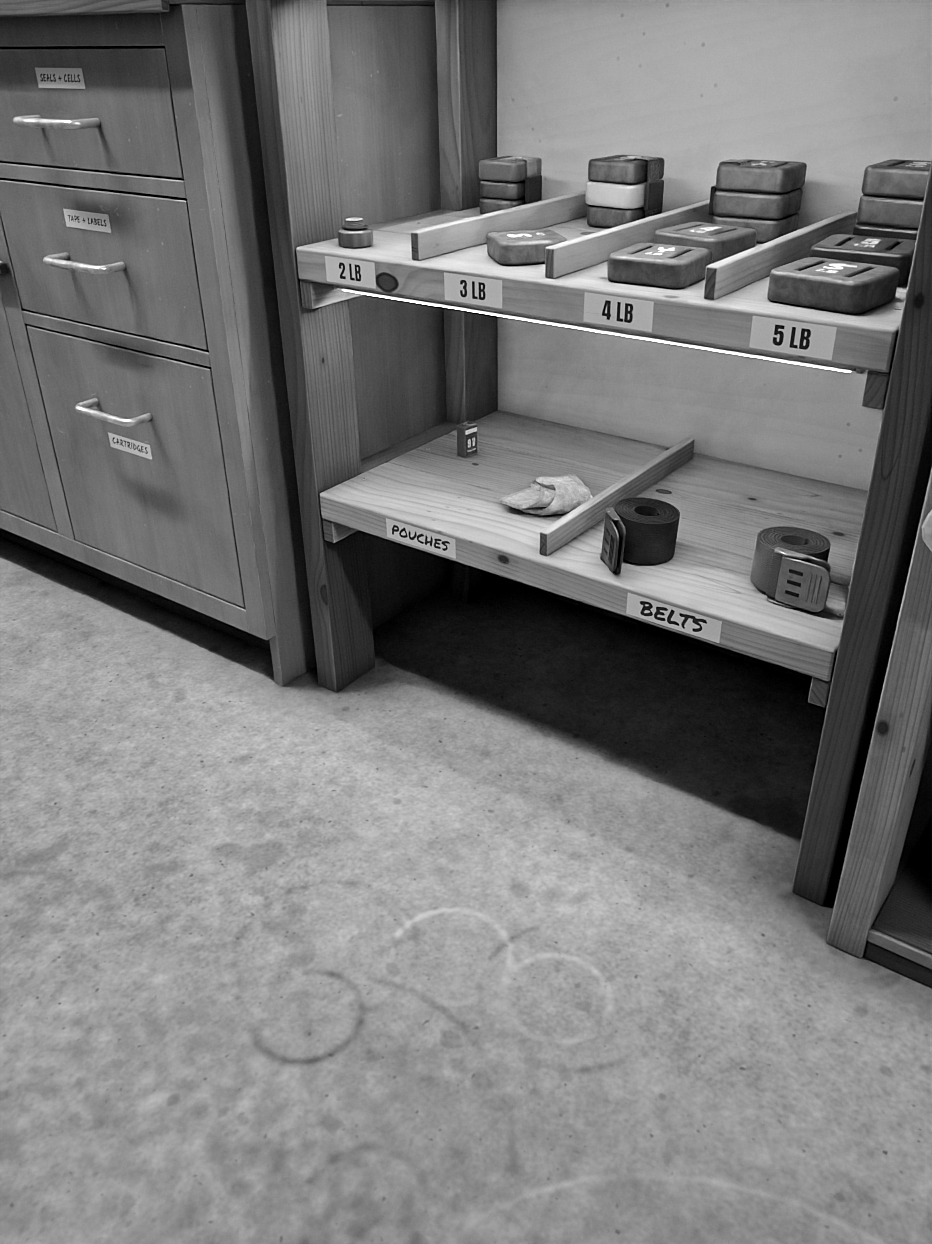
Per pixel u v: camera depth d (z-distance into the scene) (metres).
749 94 1.225
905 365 0.852
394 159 1.407
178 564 1.536
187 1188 0.874
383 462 1.457
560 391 1.558
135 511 1.546
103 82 1.206
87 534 1.659
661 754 1.382
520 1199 0.861
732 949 1.090
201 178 1.175
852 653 0.990
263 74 1.126
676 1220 0.844
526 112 1.404
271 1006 1.035
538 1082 0.956
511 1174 0.880
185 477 1.434
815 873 1.127
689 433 1.458
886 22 1.112
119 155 1.242
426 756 1.386
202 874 1.199
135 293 1.333
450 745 1.407
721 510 1.291
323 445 1.343
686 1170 0.881
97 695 1.526
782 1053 0.979
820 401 1.326
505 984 1.055
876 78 1.139
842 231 1.163
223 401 1.316
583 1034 1.001
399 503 1.325
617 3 1.272
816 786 1.078
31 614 1.742
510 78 1.397
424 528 1.268
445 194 1.437
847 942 1.076
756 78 1.213
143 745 1.417
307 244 1.221
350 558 1.455
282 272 1.232
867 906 1.041
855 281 0.875
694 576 1.138
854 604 0.968
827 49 1.156
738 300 0.940
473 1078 0.961
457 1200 0.861
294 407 1.318
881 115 1.151
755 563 1.104
